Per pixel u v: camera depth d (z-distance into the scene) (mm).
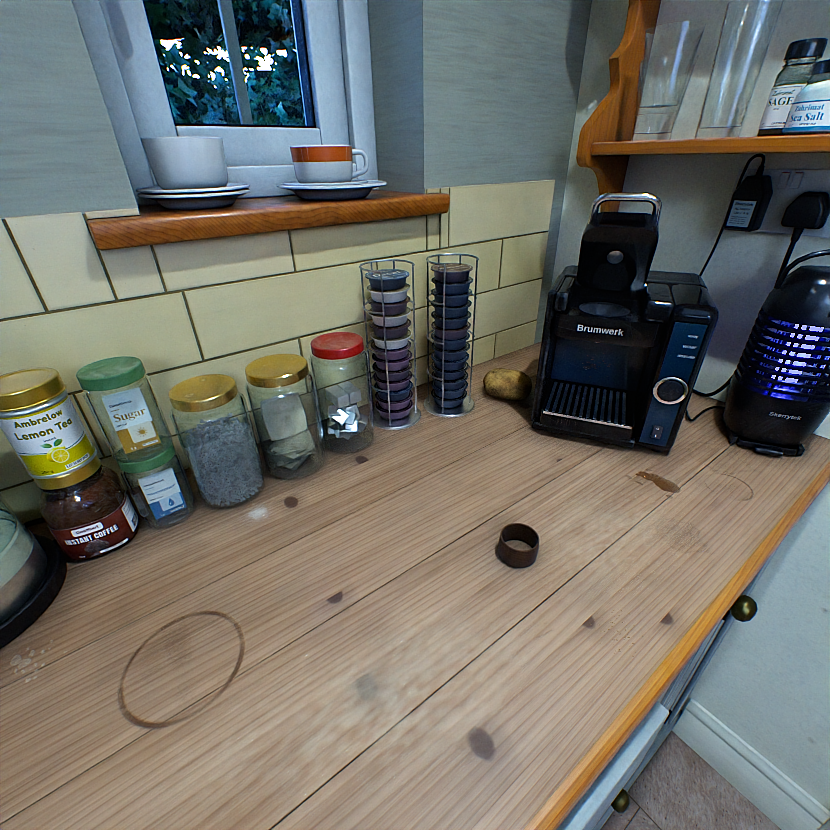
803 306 568
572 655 407
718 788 1062
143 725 362
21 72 412
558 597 460
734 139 580
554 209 933
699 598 456
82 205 476
